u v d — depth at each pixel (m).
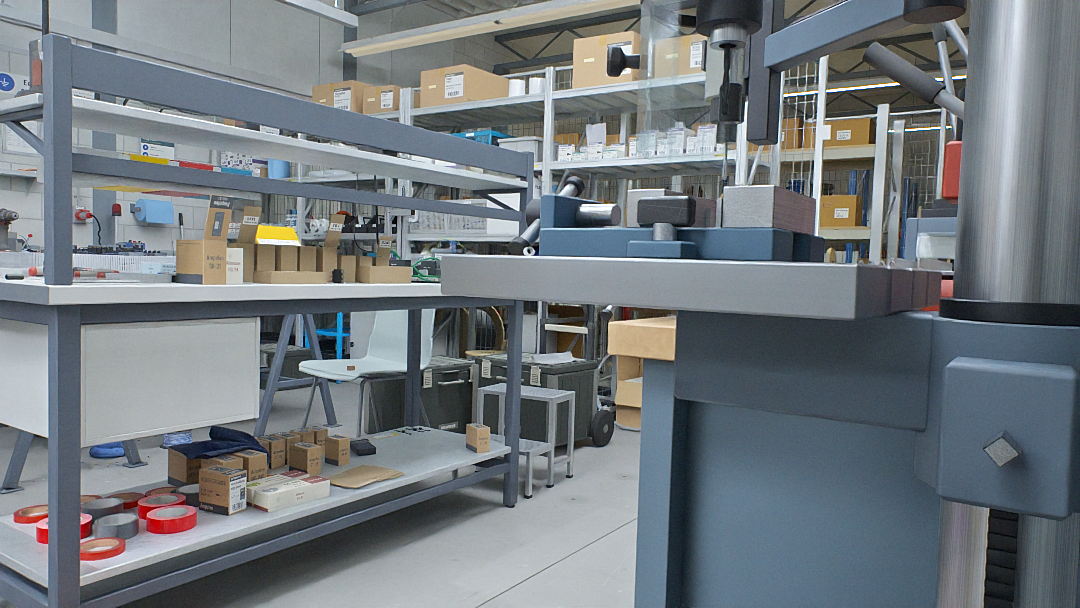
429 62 9.075
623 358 4.774
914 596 0.908
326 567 2.402
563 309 5.411
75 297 1.627
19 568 1.765
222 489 2.120
